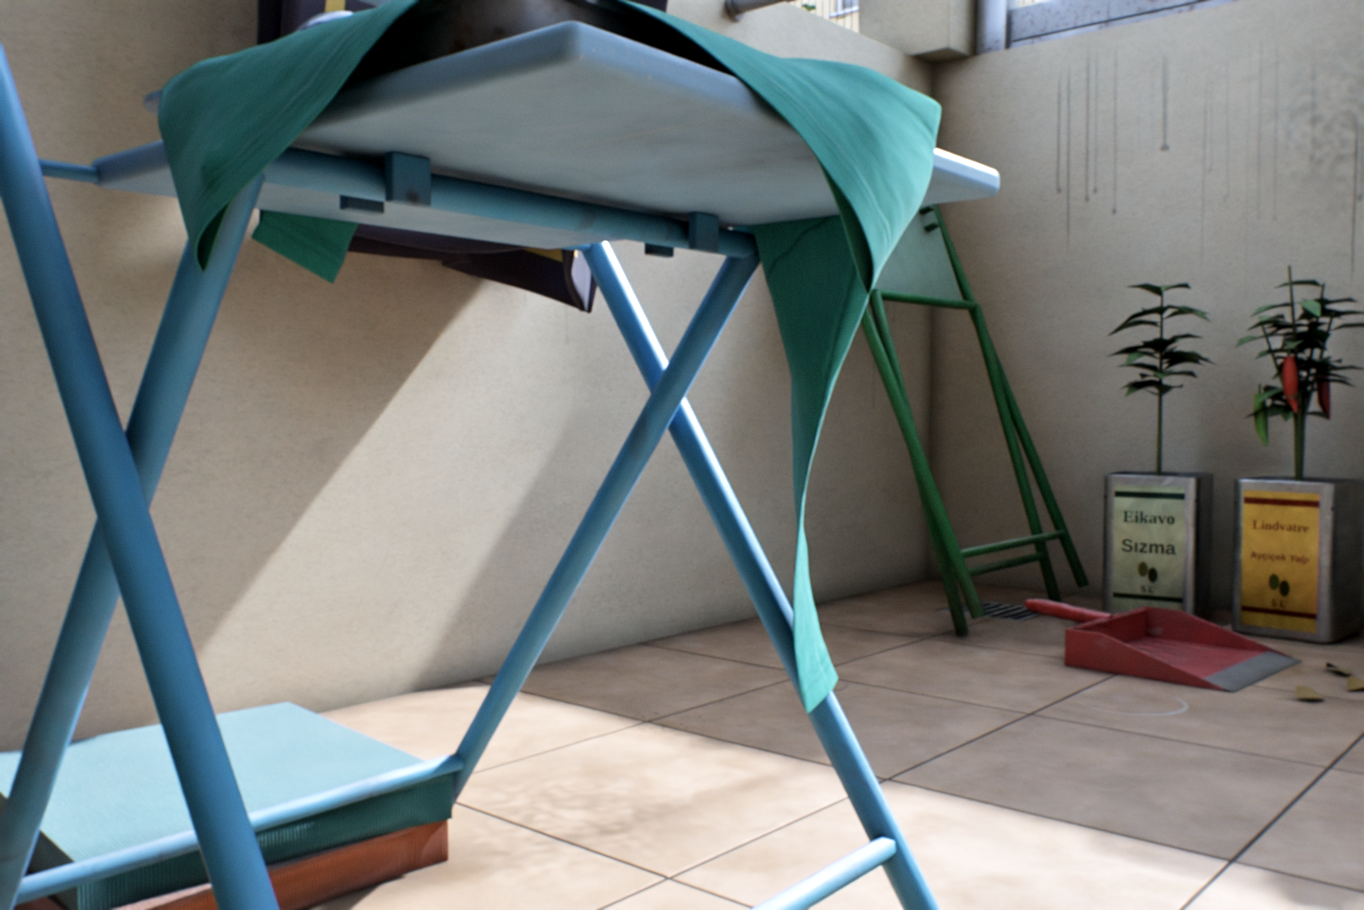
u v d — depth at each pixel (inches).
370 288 53.11
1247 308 75.69
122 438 18.97
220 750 17.29
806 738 47.72
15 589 42.27
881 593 84.19
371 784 32.29
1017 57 85.38
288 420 50.24
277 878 30.78
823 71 20.31
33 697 42.83
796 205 24.34
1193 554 71.31
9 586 42.11
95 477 18.47
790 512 77.77
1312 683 56.69
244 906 16.35
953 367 89.69
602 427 64.44
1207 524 73.68
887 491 86.81
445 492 56.59
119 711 45.20
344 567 52.52
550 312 61.33
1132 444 80.91
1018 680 57.61
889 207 18.92
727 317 28.49
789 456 77.50
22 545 42.40
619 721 50.33
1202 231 77.35
